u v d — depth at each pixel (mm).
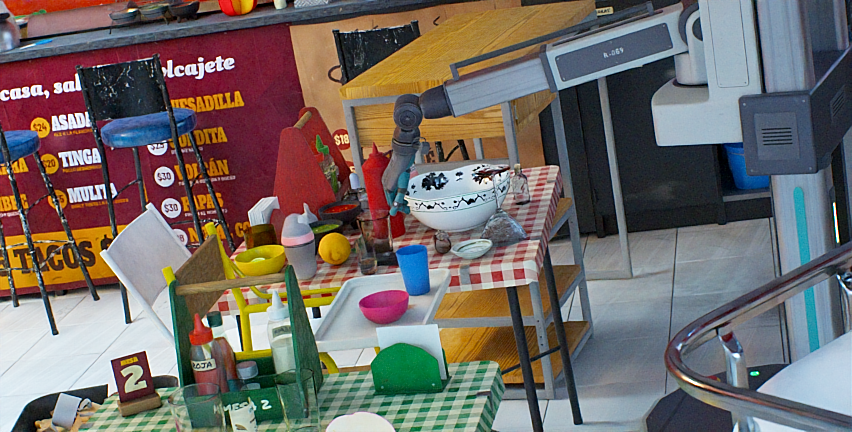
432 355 2937
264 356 3222
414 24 5399
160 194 6268
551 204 3972
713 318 1796
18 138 5983
